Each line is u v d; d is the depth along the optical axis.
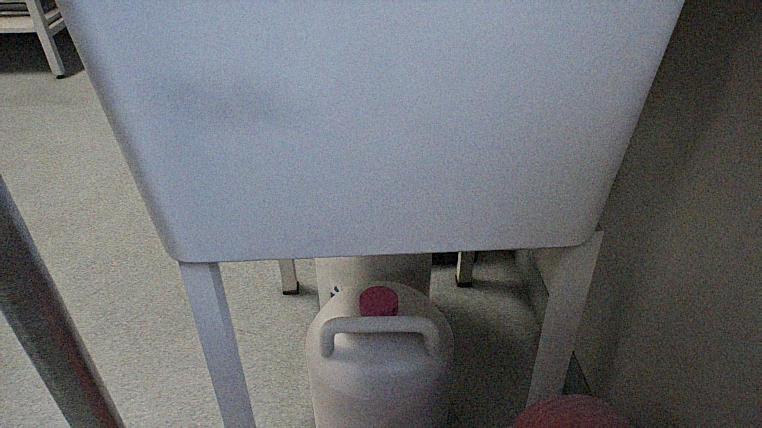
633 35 0.416
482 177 0.493
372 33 0.403
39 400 1.046
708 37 0.585
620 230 0.802
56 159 1.796
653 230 0.711
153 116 0.436
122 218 1.525
